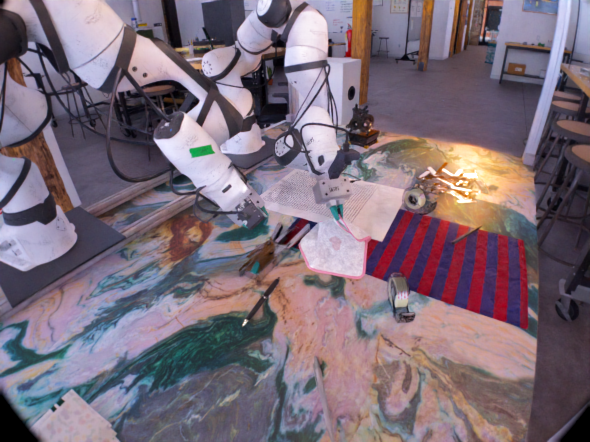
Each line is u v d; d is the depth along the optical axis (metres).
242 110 1.139
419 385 0.458
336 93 1.692
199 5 6.976
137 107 4.081
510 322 0.539
